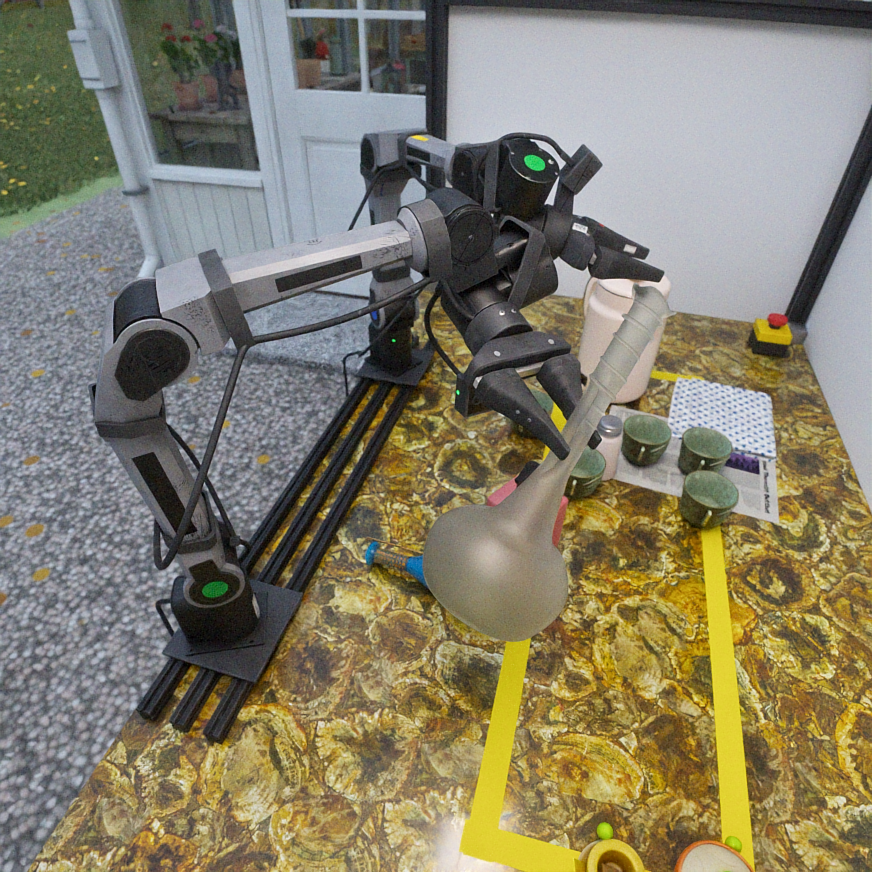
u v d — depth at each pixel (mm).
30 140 5293
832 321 1166
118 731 1309
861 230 1102
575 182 623
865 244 1076
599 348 1044
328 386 2396
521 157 599
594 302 1029
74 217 3974
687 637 727
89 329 2748
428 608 757
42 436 2125
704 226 1275
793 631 734
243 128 2753
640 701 663
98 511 1839
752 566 815
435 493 921
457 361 1224
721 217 1254
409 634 727
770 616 751
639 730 637
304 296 2941
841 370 1089
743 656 707
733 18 1004
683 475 959
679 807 576
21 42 8400
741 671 691
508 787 591
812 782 593
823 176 1149
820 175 1150
